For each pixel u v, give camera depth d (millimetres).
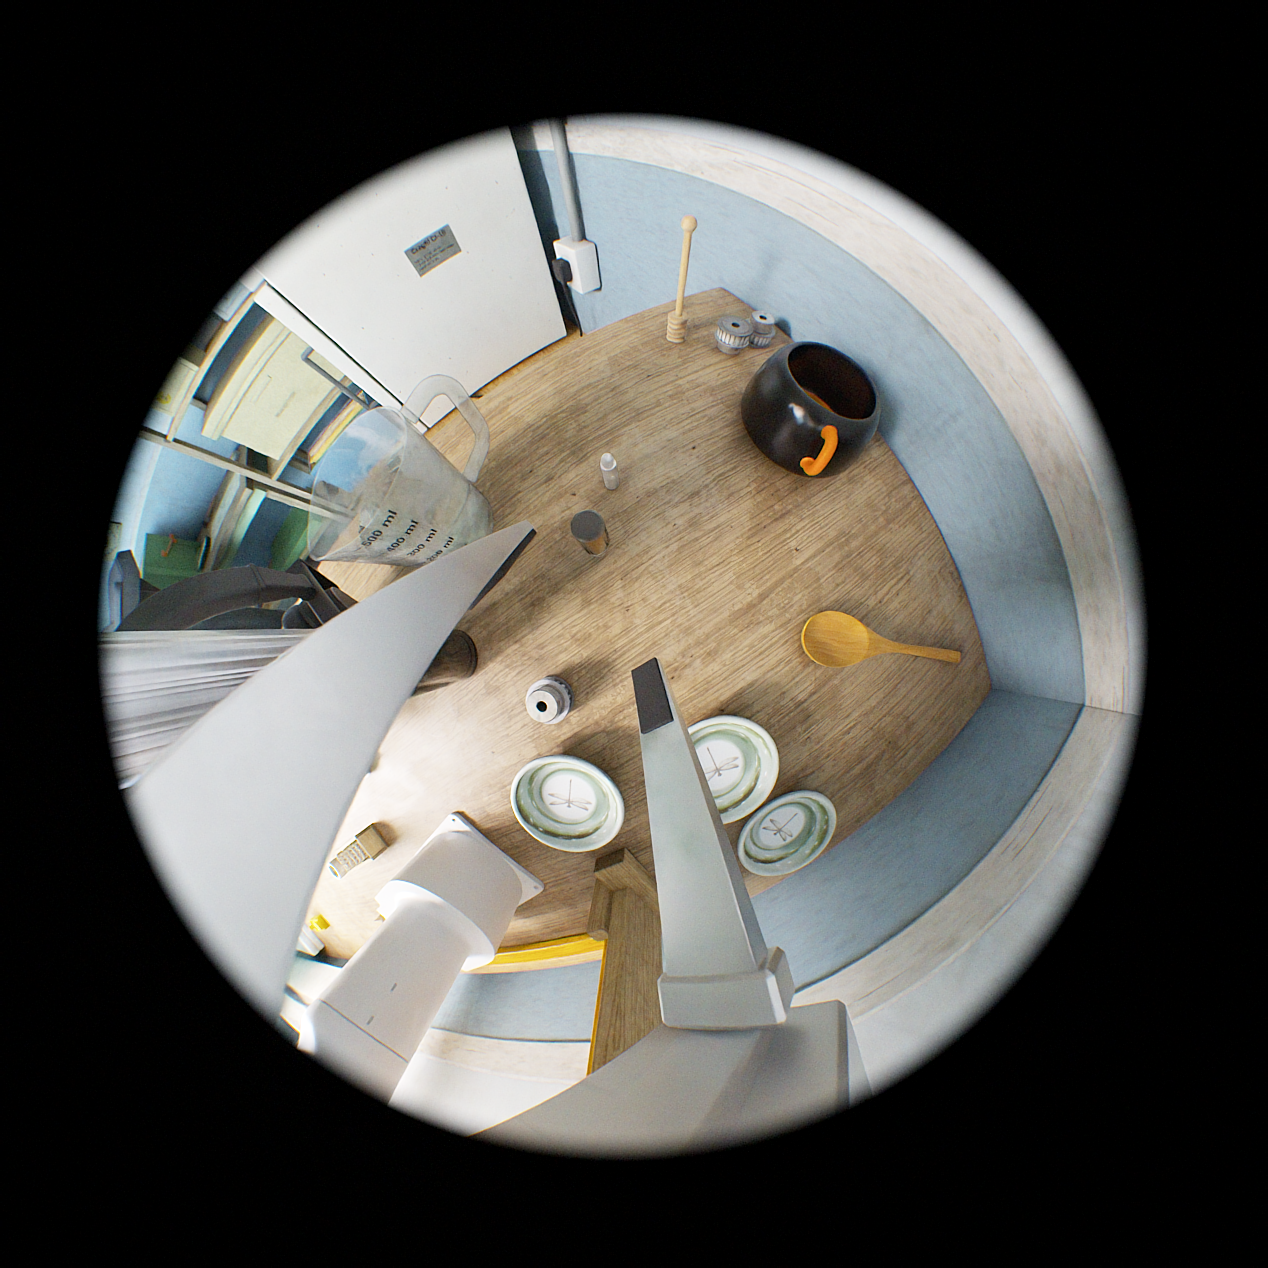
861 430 119
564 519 195
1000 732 134
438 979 93
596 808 192
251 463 530
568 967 202
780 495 182
